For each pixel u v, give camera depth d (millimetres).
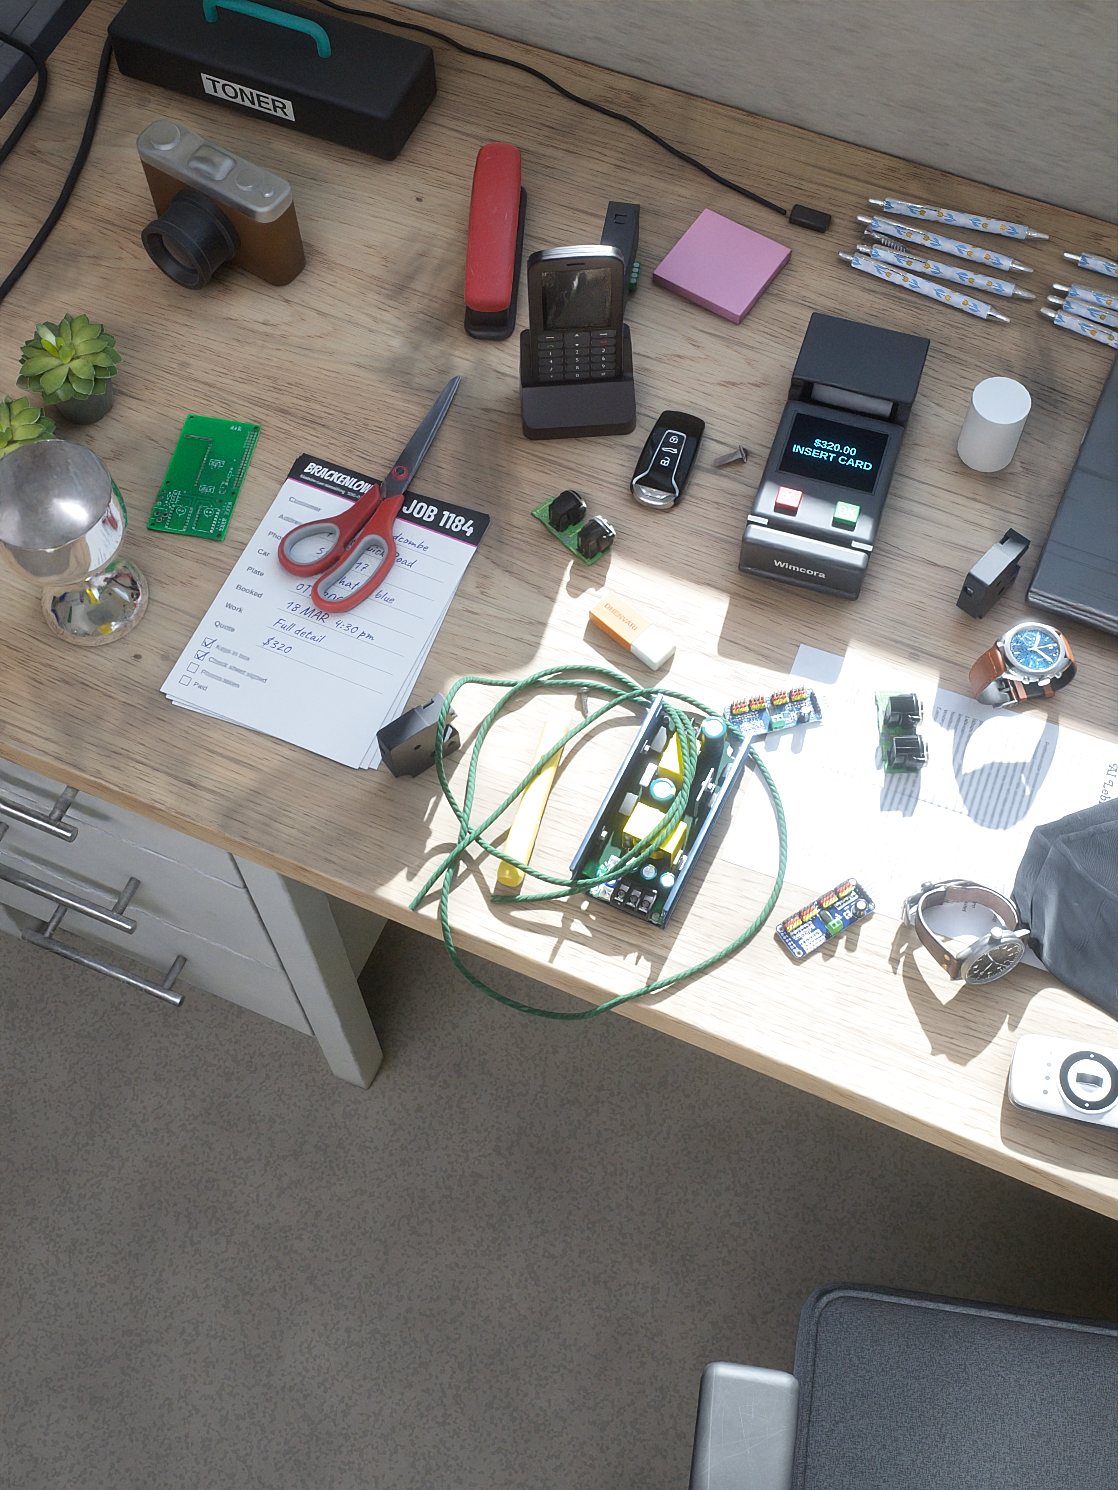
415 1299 1743
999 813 1155
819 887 1134
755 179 1398
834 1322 1290
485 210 1315
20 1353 1726
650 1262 1755
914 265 1348
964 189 1391
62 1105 1834
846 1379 1270
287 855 1150
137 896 1544
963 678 1200
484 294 1298
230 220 1318
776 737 1182
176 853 1378
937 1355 1273
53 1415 1701
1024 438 1285
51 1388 1711
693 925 1125
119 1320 1738
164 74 1431
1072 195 1394
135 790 1172
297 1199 1787
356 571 1242
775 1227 1768
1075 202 1398
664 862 1127
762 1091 1829
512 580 1239
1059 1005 1098
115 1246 1770
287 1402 1702
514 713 1193
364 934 1747
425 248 1373
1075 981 1100
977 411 1227
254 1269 1758
